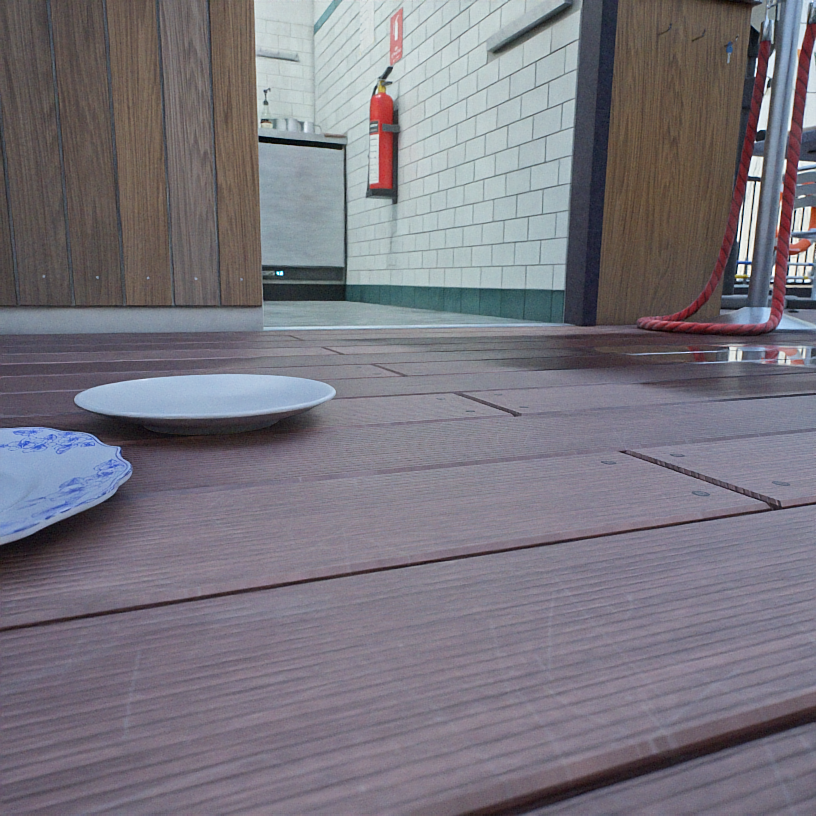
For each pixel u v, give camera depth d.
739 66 2.029
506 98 2.227
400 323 1.943
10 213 1.378
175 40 1.426
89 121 1.393
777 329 1.756
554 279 2.036
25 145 1.360
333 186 3.762
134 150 1.433
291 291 3.865
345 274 3.925
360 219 3.629
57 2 1.340
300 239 3.745
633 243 1.999
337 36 3.810
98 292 1.453
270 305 3.158
